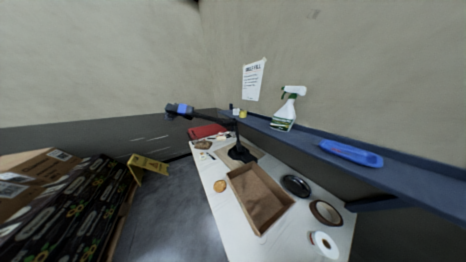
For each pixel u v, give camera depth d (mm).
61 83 640
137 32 683
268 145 747
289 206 330
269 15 390
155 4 656
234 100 900
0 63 511
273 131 446
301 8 309
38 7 484
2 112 590
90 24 578
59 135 766
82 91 703
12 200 482
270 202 430
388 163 250
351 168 233
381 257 409
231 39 617
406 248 333
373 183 205
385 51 225
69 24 547
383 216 349
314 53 326
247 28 493
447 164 209
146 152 1245
